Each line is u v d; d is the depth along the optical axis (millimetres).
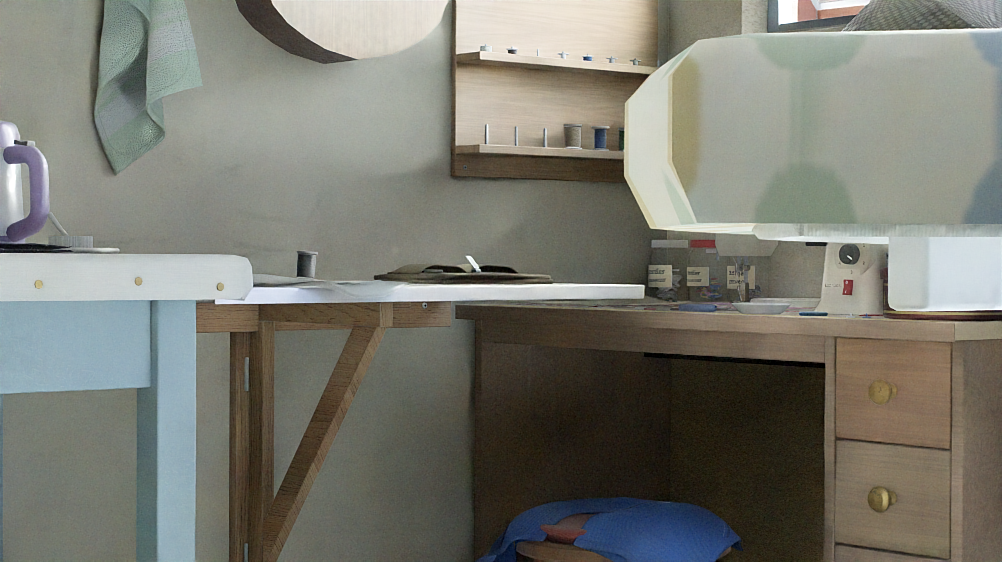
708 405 3383
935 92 304
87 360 2129
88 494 2775
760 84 310
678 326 2779
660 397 3439
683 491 3430
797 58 311
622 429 3381
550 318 2993
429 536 3172
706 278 3296
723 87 312
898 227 330
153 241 2838
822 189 310
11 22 2693
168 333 2176
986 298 466
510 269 2891
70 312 2115
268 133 2965
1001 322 2470
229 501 2921
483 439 3181
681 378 3433
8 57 2691
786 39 314
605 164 3389
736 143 311
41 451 2728
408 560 3146
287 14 2869
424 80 3156
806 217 313
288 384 2992
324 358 3034
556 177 3317
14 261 2005
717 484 3366
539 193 3316
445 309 3120
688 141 313
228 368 2923
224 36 2914
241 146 2934
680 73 314
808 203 312
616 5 3401
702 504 3395
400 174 3128
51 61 2732
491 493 3193
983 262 465
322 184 3030
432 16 3042
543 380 3263
